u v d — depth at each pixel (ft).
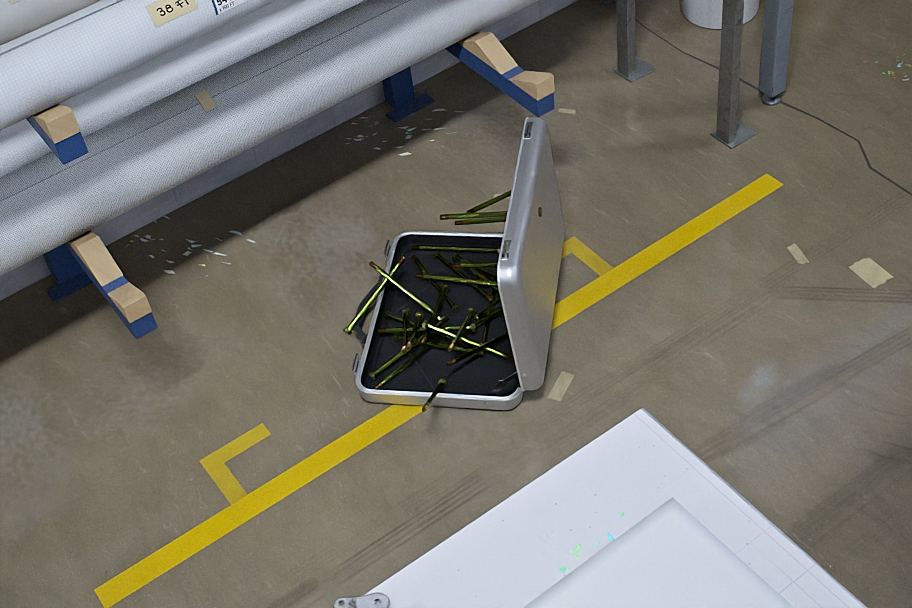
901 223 8.777
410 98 10.323
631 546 3.981
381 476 7.782
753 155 9.434
